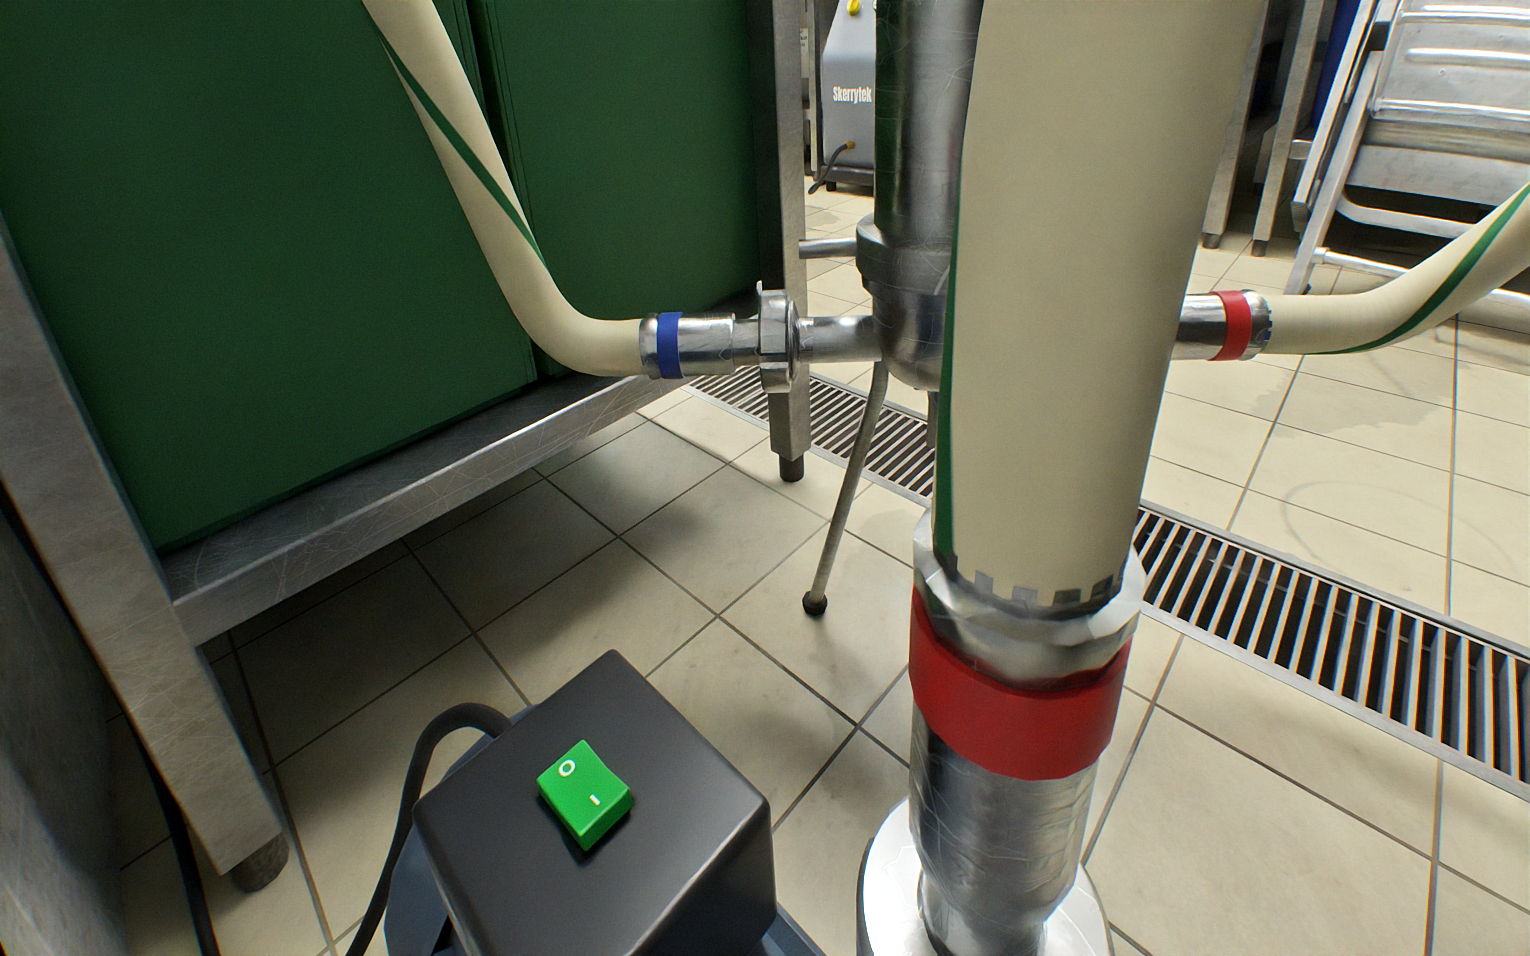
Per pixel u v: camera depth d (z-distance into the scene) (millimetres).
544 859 212
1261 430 872
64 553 351
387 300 485
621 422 1003
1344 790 478
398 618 688
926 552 123
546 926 196
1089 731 114
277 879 475
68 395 339
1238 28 76
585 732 250
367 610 701
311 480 486
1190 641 597
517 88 516
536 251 461
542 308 472
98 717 579
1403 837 449
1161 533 745
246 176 410
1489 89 986
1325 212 1133
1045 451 96
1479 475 765
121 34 356
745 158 712
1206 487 780
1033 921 136
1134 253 84
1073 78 79
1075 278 86
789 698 577
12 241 332
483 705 299
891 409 984
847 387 1046
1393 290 445
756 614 661
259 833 457
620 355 490
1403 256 1378
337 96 434
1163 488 784
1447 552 667
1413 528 699
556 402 577
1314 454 820
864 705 566
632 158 608
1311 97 1764
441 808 228
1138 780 495
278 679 630
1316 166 1127
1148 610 630
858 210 1981
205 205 398
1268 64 1806
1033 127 83
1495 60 975
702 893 205
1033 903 132
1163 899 429
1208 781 491
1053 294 88
